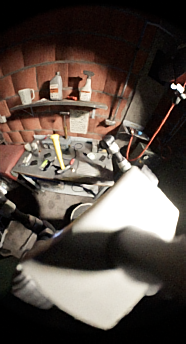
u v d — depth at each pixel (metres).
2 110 0.428
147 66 0.220
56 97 0.425
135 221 0.097
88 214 0.097
